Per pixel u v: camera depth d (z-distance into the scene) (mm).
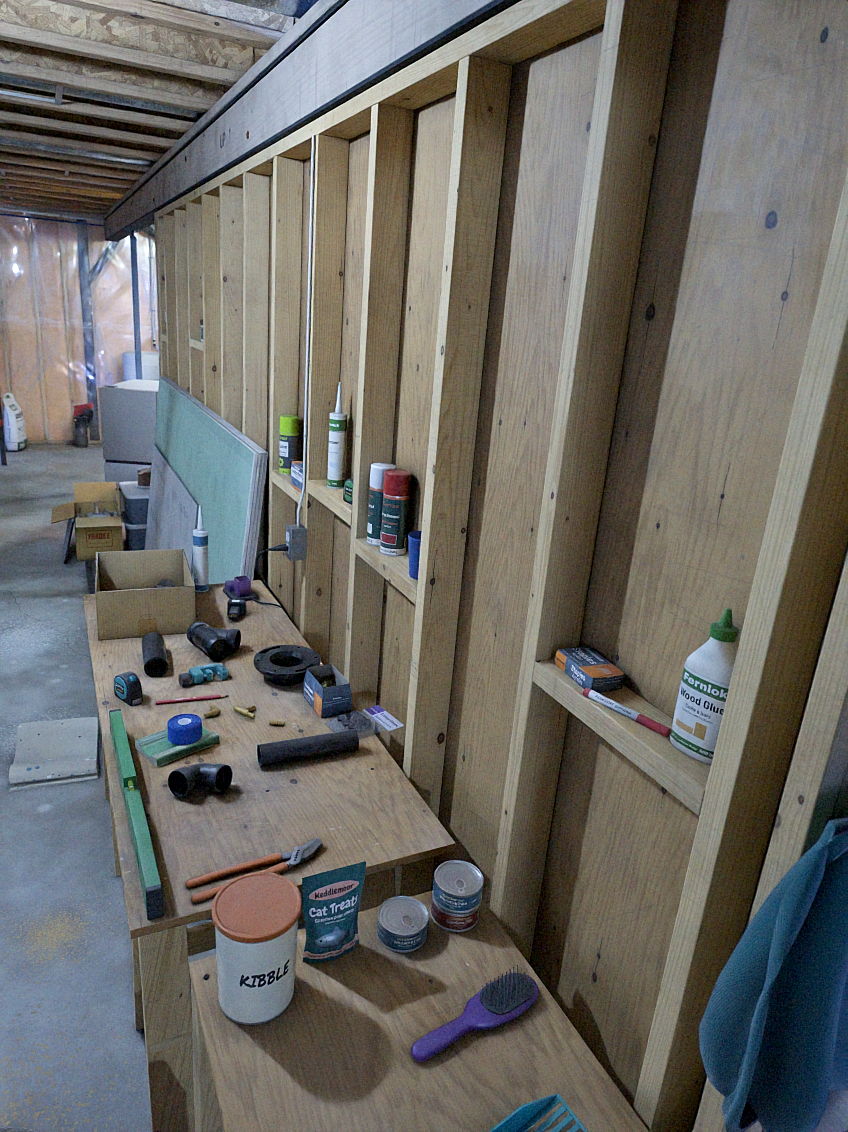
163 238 4603
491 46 1221
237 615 2328
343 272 2094
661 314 1036
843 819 690
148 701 1849
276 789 1556
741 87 895
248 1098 991
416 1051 1054
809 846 795
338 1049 1066
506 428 1409
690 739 969
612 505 1156
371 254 1707
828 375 726
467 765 1646
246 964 1050
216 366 3580
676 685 1061
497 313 1408
